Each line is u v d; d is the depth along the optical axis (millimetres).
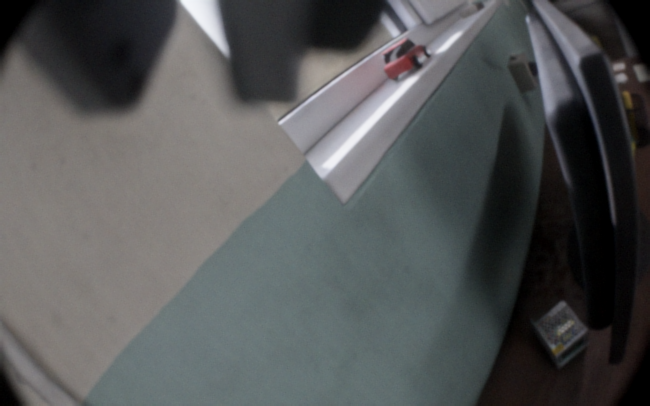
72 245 140
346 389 236
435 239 325
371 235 271
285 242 223
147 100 175
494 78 536
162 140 180
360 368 247
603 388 221
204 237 190
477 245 382
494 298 403
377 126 295
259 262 209
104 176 156
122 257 158
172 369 164
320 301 233
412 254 300
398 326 278
